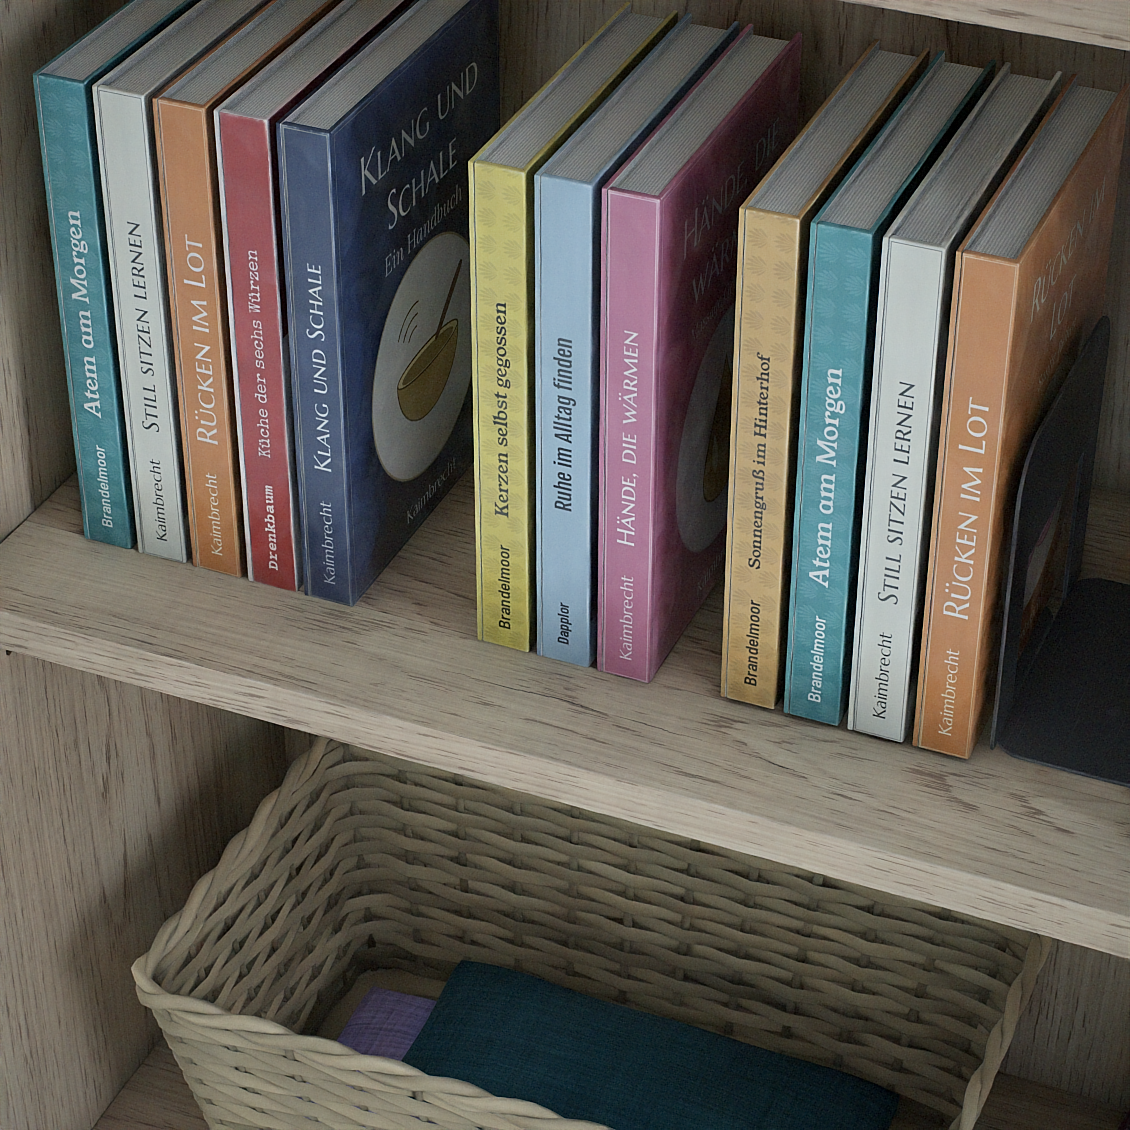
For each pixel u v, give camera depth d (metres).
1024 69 1.150
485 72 1.165
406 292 1.142
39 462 1.218
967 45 1.155
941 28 1.155
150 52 1.106
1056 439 1.062
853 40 1.174
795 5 1.176
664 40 1.109
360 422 1.129
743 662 1.099
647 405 1.052
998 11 0.852
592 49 1.109
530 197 1.030
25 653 1.169
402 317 1.144
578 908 1.437
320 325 1.093
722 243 1.081
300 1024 1.438
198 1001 1.285
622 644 1.118
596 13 1.214
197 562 1.186
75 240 1.119
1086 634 1.148
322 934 1.458
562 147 1.036
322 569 1.160
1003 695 1.081
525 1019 1.382
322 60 1.101
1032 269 0.982
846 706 1.103
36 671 1.257
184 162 1.078
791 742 1.094
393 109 1.091
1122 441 1.223
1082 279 1.072
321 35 1.119
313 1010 1.479
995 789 1.072
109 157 1.091
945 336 0.999
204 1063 1.316
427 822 1.454
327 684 1.123
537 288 1.044
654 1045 1.374
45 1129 1.366
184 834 1.434
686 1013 1.434
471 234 1.043
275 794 1.406
